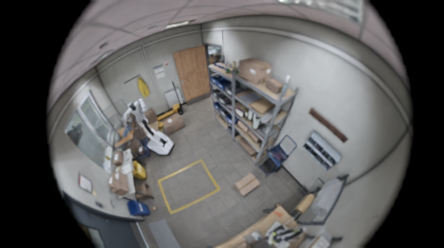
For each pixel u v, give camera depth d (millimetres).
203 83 3965
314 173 1584
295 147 1680
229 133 3049
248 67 1435
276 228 917
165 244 1065
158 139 2532
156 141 2396
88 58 372
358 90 615
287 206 1748
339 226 396
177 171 2385
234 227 1543
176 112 3549
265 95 1333
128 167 1589
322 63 895
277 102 1212
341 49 598
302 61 1113
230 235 1416
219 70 2114
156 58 2555
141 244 765
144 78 2675
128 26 453
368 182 448
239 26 1626
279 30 1085
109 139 1767
